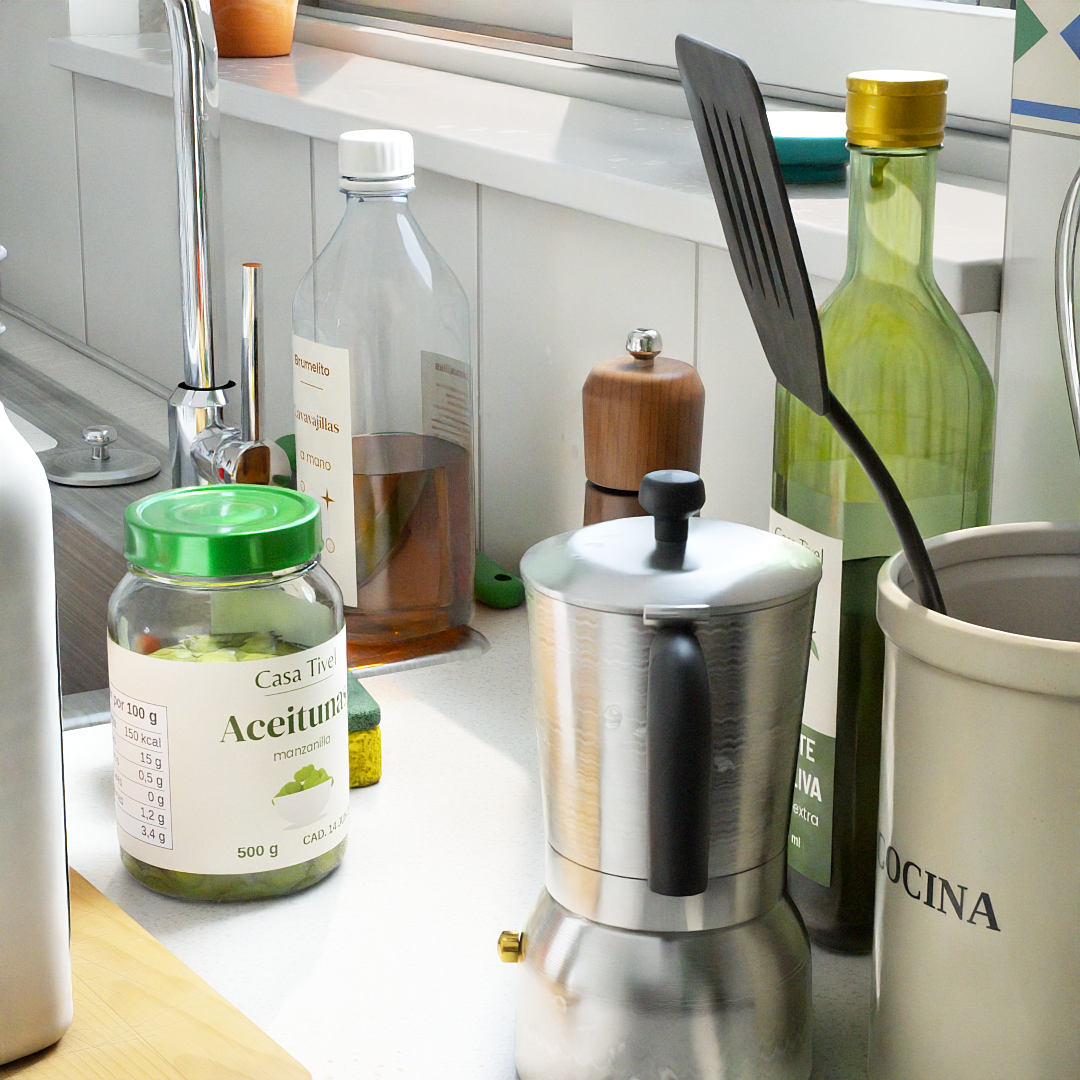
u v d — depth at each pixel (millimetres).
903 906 725
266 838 884
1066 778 678
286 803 885
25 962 727
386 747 1041
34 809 718
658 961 726
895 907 730
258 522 878
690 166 1116
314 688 882
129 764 889
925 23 1111
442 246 1279
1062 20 849
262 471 1257
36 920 727
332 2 1757
